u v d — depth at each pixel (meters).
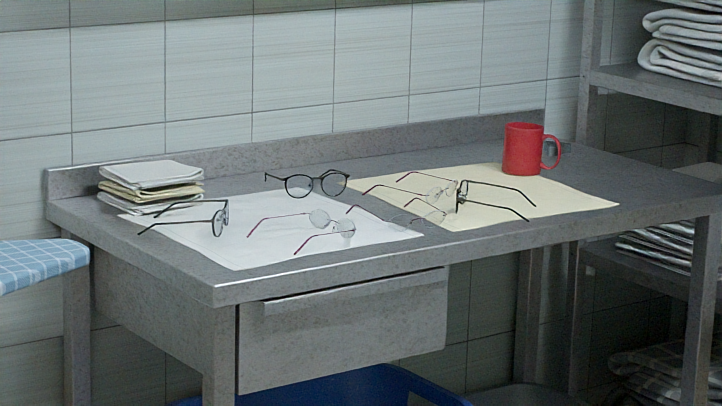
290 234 2.866
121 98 3.105
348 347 2.800
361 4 3.388
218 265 2.676
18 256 2.694
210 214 2.979
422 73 3.525
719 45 3.470
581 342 4.013
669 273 3.597
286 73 3.316
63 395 3.177
